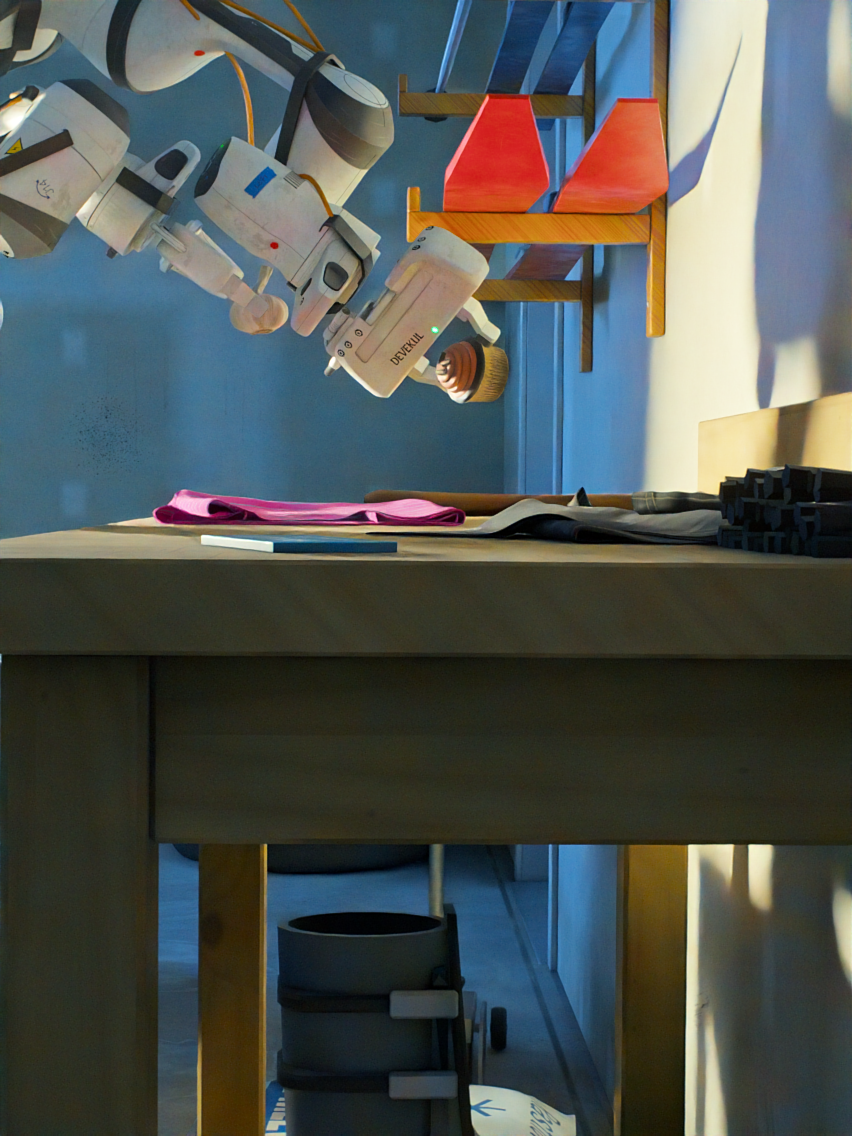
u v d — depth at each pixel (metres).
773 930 1.917
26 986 0.933
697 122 2.391
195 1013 3.671
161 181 2.109
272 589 0.880
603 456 3.305
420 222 2.624
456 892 4.786
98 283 5.605
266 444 5.633
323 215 2.044
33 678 0.929
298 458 5.637
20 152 1.984
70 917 0.933
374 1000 1.704
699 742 0.951
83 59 5.583
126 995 0.935
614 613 0.885
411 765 0.947
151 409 5.621
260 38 2.095
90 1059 0.935
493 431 5.650
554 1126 2.497
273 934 4.322
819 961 1.724
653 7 2.623
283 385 5.629
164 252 2.059
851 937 1.612
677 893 2.088
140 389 5.618
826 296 1.716
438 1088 1.705
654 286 2.630
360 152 2.079
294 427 5.634
